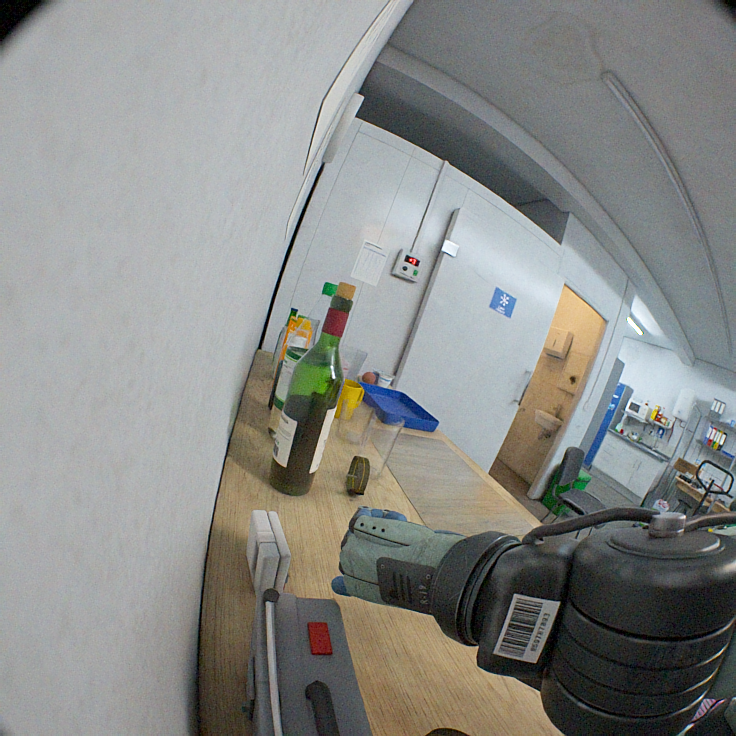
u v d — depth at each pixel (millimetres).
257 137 73
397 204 1395
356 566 173
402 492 556
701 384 3377
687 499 3223
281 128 98
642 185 1263
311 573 304
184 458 119
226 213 82
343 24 74
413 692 189
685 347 3187
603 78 655
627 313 2535
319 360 389
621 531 94
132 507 55
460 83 1164
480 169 2117
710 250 1309
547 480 2890
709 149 612
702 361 3392
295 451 408
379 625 261
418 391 1730
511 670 89
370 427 830
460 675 214
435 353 1684
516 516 588
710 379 3221
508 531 520
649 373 4392
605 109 868
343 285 380
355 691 109
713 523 69
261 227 179
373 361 1655
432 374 1724
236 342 265
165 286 54
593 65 632
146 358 54
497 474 3311
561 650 75
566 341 3147
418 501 539
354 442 703
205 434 180
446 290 1576
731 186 687
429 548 155
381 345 1639
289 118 101
